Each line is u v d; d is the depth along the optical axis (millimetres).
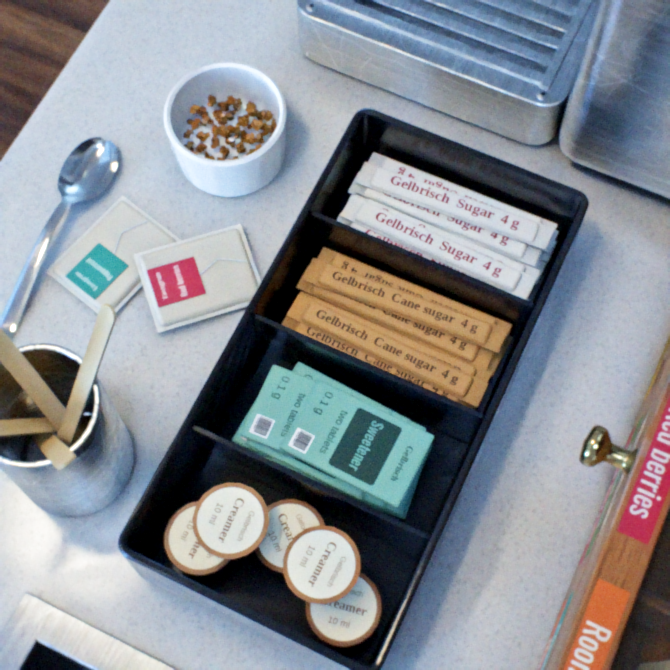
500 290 564
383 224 598
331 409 557
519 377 595
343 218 609
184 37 684
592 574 475
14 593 557
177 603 554
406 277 595
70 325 612
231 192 635
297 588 509
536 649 541
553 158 646
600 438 501
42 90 1757
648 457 494
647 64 530
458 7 632
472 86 621
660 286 614
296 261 597
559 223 609
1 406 536
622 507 486
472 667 539
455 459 574
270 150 614
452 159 603
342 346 578
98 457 521
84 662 542
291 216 635
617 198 635
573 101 583
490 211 600
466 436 569
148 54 680
